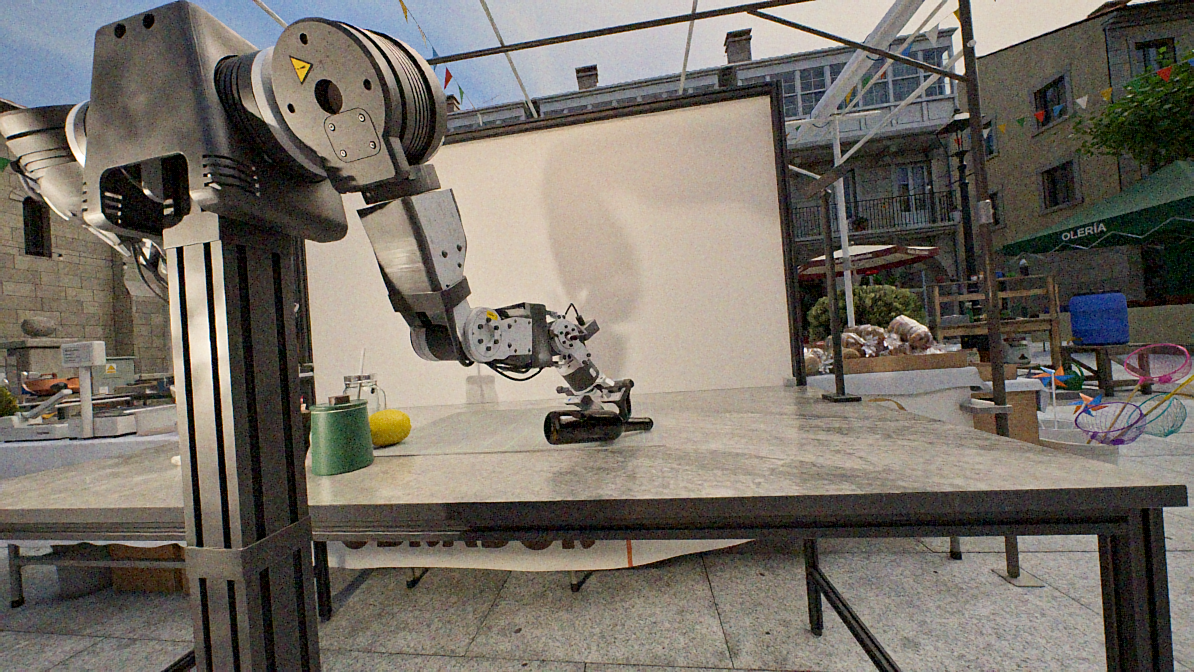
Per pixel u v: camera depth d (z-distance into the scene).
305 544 0.355
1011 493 0.371
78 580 1.642
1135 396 3.770
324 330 1.415
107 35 0.289
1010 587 1.281
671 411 0.911
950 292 11.993
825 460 0.495
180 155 0.313
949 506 0.379
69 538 0.541
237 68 0.280
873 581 1.370
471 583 1.547
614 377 1.269
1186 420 2.887
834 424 0.673
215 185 0.301
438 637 1.261
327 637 1.297
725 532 0.418
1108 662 0.391
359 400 0.658
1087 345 4.015
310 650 0.353
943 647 1.069
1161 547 0.362
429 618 1.357
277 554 0.329
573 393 0.675
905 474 0.429
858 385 1.439
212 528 0.309
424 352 0.398
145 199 0.336
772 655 1.090
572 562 1.375
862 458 0.492
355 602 1.478
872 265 8.025
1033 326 4.657
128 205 0.326
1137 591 0.365
